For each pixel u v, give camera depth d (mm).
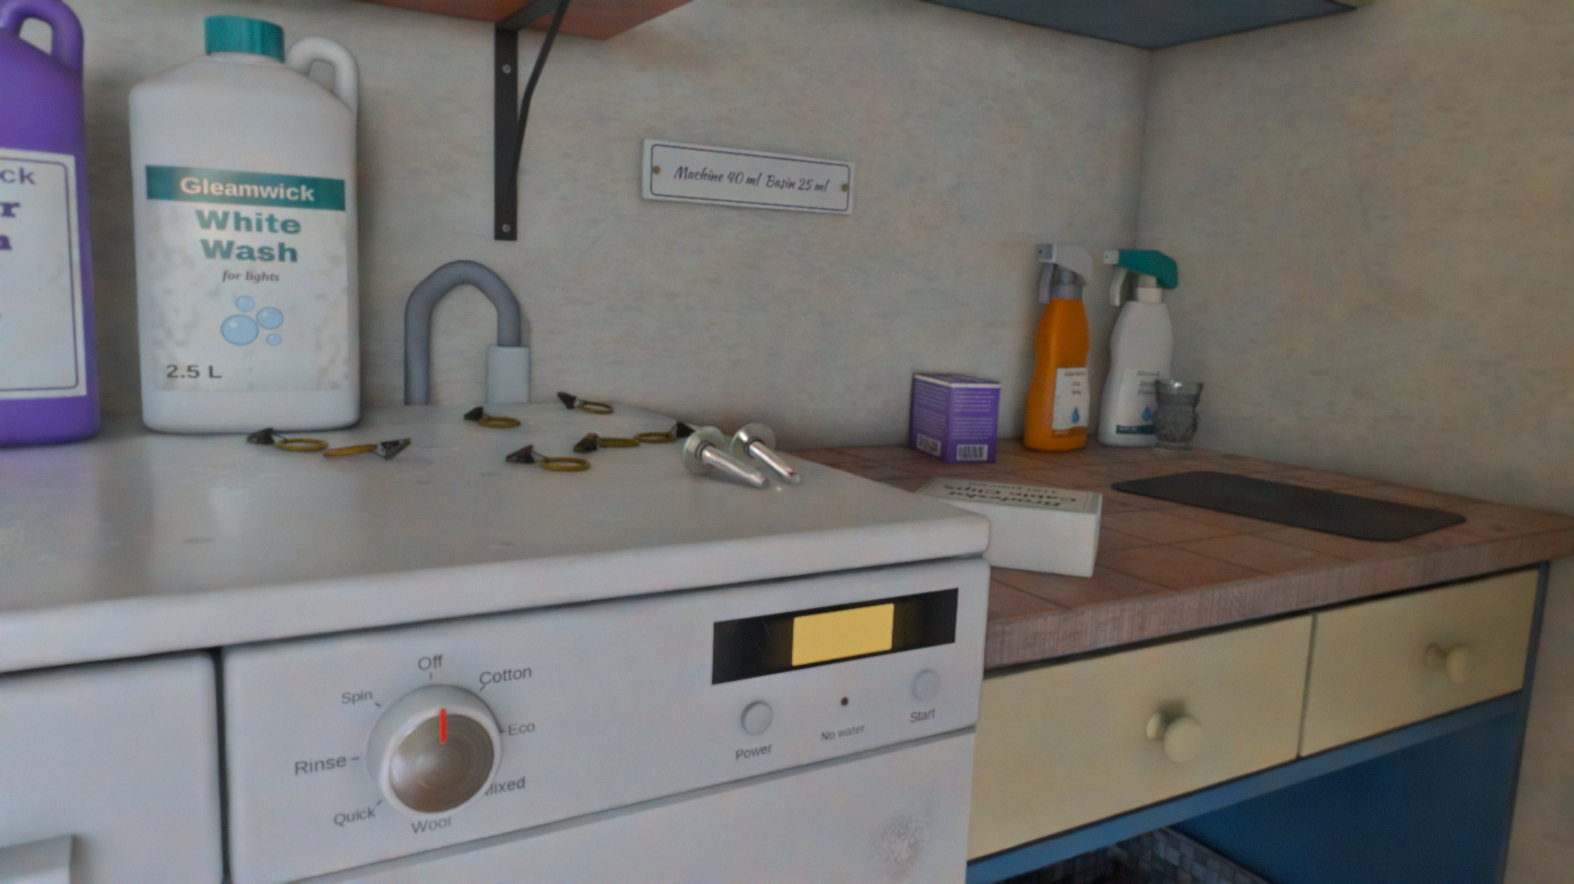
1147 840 1466
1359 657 912
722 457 668
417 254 1011
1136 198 1486
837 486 664
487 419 869
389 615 436
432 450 731
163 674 396
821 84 1206
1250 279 1346
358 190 977
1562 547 992
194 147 723
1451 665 941
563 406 997
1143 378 1371
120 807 395
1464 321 1131
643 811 513
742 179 1163
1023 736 716
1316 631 875
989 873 720
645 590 495
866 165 1252
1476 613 1004
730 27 1140
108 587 403
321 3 940
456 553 472
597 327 1113
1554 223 1056
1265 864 1335
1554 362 1061
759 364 1217
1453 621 984
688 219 1147
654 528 534
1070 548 742
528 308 1073
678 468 702
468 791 440
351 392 798
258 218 745
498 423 848
